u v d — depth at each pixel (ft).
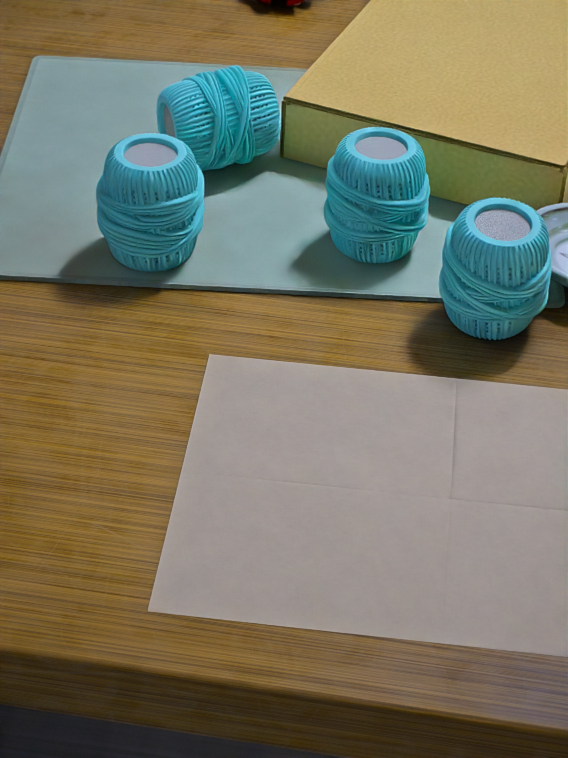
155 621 2.631
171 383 3.105
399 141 3.361
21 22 4.238
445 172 3.576
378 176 3.269
